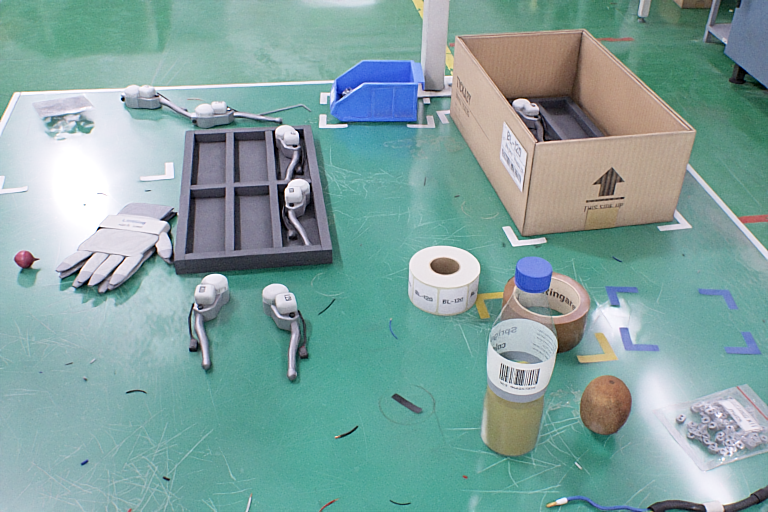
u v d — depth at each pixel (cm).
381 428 89.2
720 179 297.1
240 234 117.0
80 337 99.6
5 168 131.3
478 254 116.2
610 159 115.4
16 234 116.6
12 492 81.0
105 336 99.9
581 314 98.5
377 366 97.1
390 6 435.4
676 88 361.0
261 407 91.2
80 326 101.2
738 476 85.4
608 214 120.8
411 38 399.4
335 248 116.3
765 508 82.3
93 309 103.9
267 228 118.4
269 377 95.0
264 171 131.5
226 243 112.4
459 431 89.2
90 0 428.3
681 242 120.2
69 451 85.4
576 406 92.8
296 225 116.8
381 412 91.1
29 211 121.5
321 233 115.0
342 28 407.3
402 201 127.0
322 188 129.4
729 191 290.4
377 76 153.7
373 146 141.1
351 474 84.1
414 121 149.3
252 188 125.1
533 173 113.9
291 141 134.2
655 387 95.7
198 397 92.1
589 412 86.9
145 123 145.4
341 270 112.1
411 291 106.3
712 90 360.4
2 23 398.0
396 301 107.1
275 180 126.3
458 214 124.5
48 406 90.4
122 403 91.0
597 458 86.8
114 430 87.9
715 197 130.8
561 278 104.2
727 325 105.2
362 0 441.7
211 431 88.2
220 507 80.3
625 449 87.9
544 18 427.9
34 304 104.3
